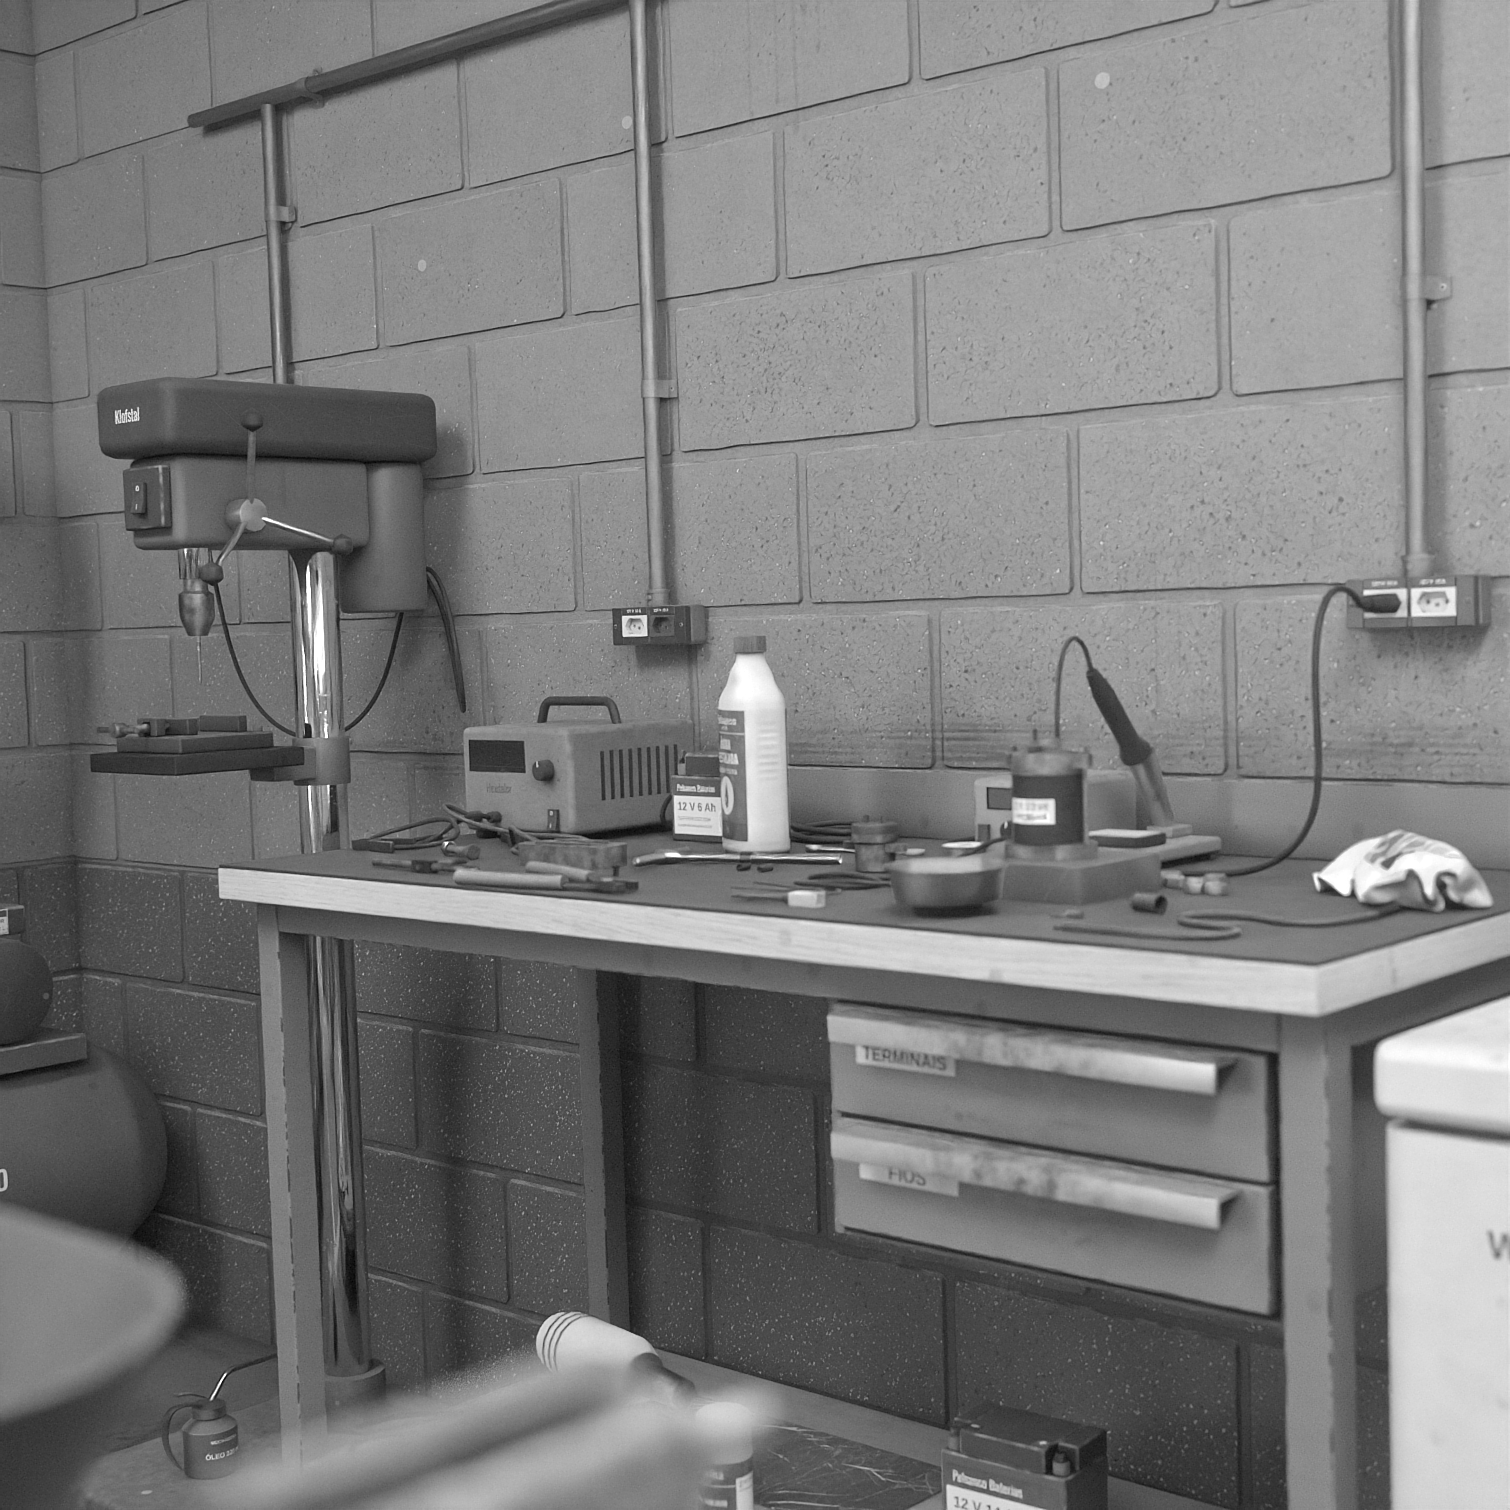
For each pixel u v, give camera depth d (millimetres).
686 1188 2945
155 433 2792
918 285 2588
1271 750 2313
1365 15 2188
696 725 2879
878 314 2626
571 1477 395
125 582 3763
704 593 2850
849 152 2640
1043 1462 2226
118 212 3699
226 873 2552
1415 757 2205
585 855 2391
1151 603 2401
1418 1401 1579
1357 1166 1790
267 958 2577
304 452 2942
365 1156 3416
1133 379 2396
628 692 2955
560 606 3035
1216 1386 2411
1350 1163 1694
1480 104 2116
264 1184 3604
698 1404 2744
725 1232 2901
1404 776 2215
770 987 2043
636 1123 3002
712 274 2802
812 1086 2785
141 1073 3833
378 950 3360
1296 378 2265
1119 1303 2494
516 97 3025
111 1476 2946
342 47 3272
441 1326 3317
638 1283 3020
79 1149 3439
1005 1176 1839
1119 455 2414
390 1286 3396
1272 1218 1717
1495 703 2146
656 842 2654
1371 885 1872
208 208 3527
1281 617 2295
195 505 2840
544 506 3042
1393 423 2197
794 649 2751
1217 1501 2420
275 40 3379
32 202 3846
